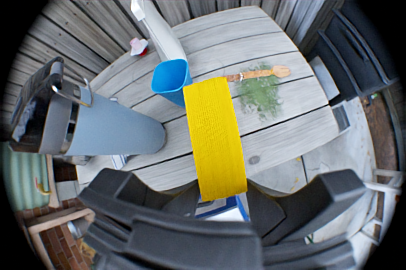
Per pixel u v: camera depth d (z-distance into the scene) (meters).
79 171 0.333
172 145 0.267
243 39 0.266
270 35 0.253
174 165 0.261
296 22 0.416
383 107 0.479
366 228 0.399
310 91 0.221
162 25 0.163
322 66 0.698
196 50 0.287
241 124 0.245
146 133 0.187
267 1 0.310
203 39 0.287
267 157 0.228
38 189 0.331
